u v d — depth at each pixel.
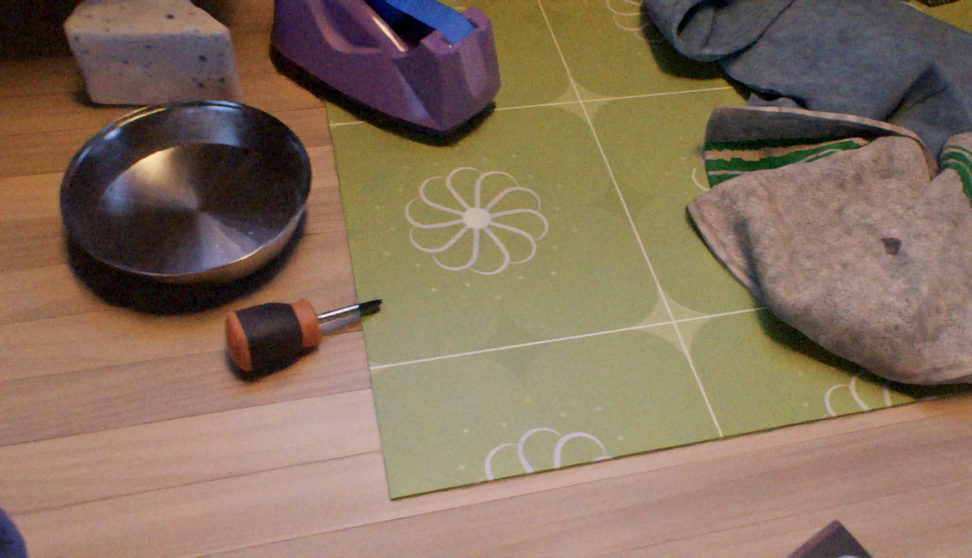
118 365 0.492
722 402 0.508
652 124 0.652
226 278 0.510
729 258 0.571
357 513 0.451
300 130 0.620
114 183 0.559
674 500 0.471
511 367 0.510
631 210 0.596
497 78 0.621
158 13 0.580
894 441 0.506
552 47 0.699
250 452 0.467
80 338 0.500
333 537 0.442
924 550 0.466
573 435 0.487
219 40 0.576
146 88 0.604
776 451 0.495
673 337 0.534
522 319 0.532
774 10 0.710
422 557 0.440
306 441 0.474
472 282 0.546
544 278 0.553
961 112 0.661
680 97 0.674
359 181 0.591
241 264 0.503
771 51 0.685
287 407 0.485
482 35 0.582
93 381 0.484
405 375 0.501
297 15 0.610
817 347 0.539
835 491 0.483
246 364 0.479
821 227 0.577
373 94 0.608
